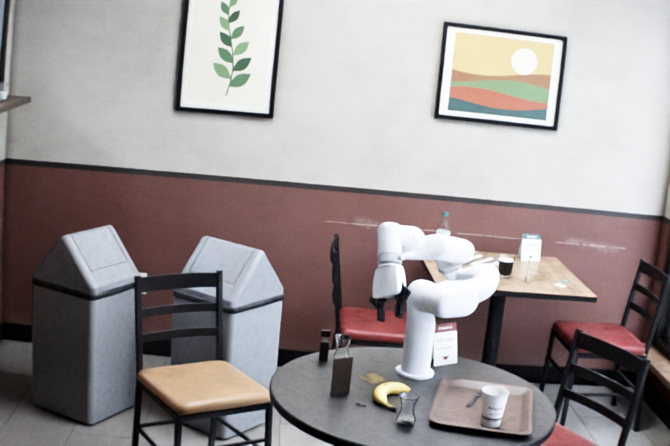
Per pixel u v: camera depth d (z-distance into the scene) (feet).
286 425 14.955
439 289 10.257
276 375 10.206
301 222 16.995
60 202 16.708
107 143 16.548
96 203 16.745
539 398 10.214
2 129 16.113
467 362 11.181
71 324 13.844
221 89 16.428
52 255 13.821
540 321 17.584
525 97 16.712
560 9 16.473
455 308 10.287
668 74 16.791
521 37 16.500
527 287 14.824
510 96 16.696
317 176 16.849
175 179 16.734
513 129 16.855
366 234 17.095
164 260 17.008
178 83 16.332
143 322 17.213
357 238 17.102
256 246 17.040
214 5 16.138
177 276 12.817
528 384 10.617
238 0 16.143
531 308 17.525
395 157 16.851
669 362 16.391
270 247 17.056
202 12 16.151
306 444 14.341
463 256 10.941
